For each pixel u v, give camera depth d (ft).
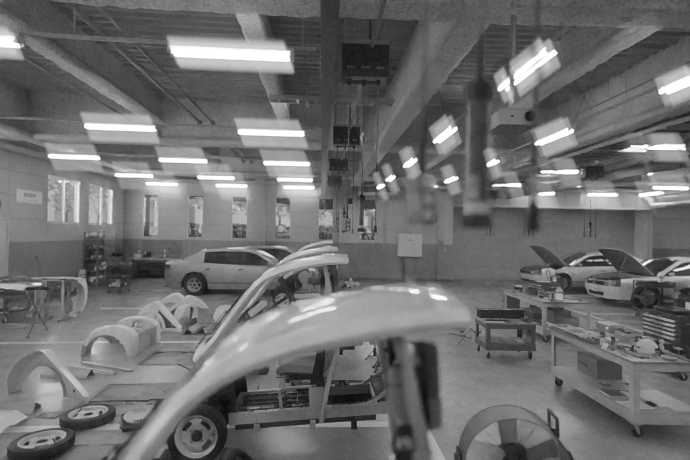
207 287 44.878
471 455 9.982
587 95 30.699
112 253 55.465
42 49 19.968
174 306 31.351
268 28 21.001
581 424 15.587
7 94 31.282
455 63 16.965
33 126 33.693
